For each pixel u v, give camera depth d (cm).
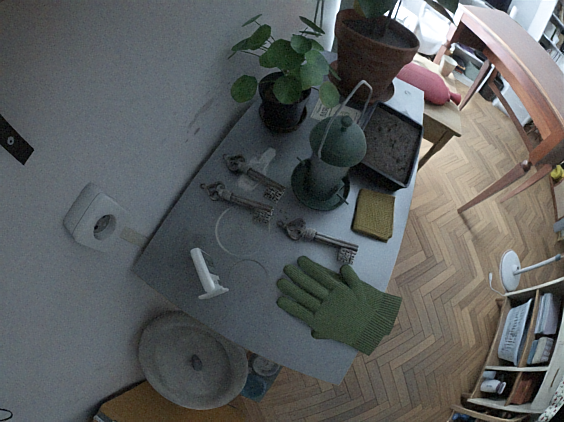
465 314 89.6
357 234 39.3
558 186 116.5
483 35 78.3
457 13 92.5
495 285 95.0
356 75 49.2
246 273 36.0
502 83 164.4
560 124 39.9
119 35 18.4
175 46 27.0
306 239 38.9
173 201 44.5
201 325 45.9
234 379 39.3
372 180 44.6
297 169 44.6
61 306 21.3
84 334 26.9
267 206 39.7
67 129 17.8
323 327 30.0
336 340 29.1
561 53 67.3
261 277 35.7
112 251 31.4
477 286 97.3
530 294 63.3
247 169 43.3
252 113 52.7
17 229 13.7
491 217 120.0
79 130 19.4
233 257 37.2
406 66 73.9
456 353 77.5
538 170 87.8
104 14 15.2
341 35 43.0
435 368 75.5
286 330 31.4
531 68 53.6
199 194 42.7
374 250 37.7
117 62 20.2
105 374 34.7
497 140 158.3
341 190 43.2
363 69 46.3
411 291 101.5
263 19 43.1
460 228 117.7
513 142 159.5
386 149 44.1
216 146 51.9
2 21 5.4
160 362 41.9
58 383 17.3
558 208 109.5
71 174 20.2
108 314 33.7
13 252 13.1
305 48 30.9
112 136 24.4
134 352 48.4
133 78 23.5
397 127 47.2
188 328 47.6
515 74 63.9
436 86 69.7
